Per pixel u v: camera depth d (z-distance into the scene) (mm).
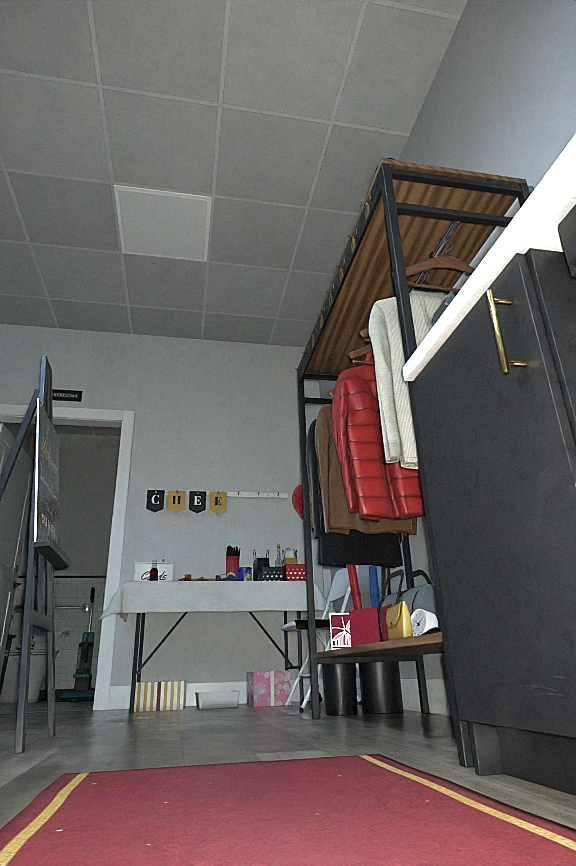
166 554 4092
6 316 4504
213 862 591
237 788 967
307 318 4660
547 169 1846
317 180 3351
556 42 1831
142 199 3427
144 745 1665
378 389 1834
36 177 3268
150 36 2567
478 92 2334
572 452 813
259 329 4787
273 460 4561
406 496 2170
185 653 3845
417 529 2731
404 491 2177
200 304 4438
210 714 2858
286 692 3450
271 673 3472
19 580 5944
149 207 3487
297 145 3124
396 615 1745
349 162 3239
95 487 6503
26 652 1711
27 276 4066
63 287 4193
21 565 6009
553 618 823
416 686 2624
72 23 2506
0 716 3277
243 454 4532
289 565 3648
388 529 2481
